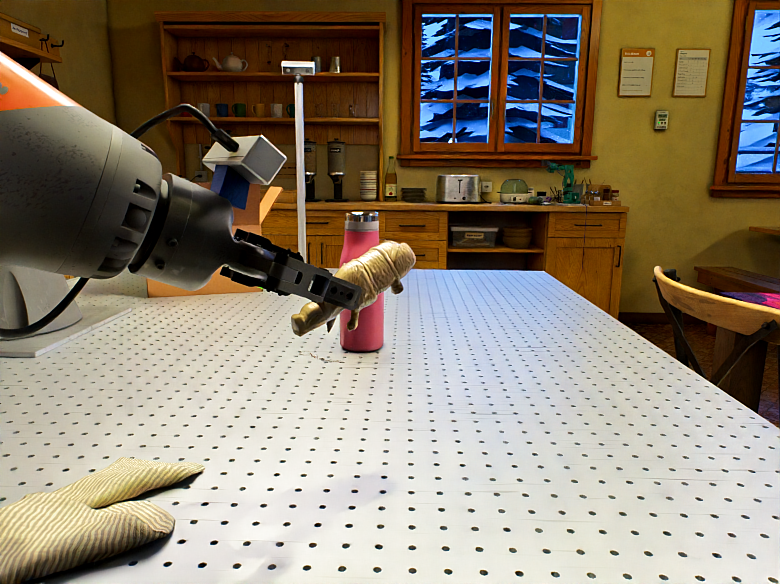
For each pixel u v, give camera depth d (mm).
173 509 472
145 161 358
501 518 463
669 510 476
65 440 593
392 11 3900
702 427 636
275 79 3908
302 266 403
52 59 2834
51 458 555
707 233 4158
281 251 432
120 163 341
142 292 1356
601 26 3896
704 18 3875
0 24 2516
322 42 3934
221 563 406
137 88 4027
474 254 4208
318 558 412
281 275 390
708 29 3888
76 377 779
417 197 3915
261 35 3880
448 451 576
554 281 1544
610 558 415
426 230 3673
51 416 652
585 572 400
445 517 463
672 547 428
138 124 4075
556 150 4027
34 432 611
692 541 435
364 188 3955
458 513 469
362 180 3958
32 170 306
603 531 449
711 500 491
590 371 820
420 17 3871
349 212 872
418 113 3993
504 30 3878
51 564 386
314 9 3905
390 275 504
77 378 776
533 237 4004
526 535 441
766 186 4005
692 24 3883
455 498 491
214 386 750
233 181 412
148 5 3919
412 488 506
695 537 440
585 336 1003
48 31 3278
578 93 3949
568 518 463
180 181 388
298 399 708
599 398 719
